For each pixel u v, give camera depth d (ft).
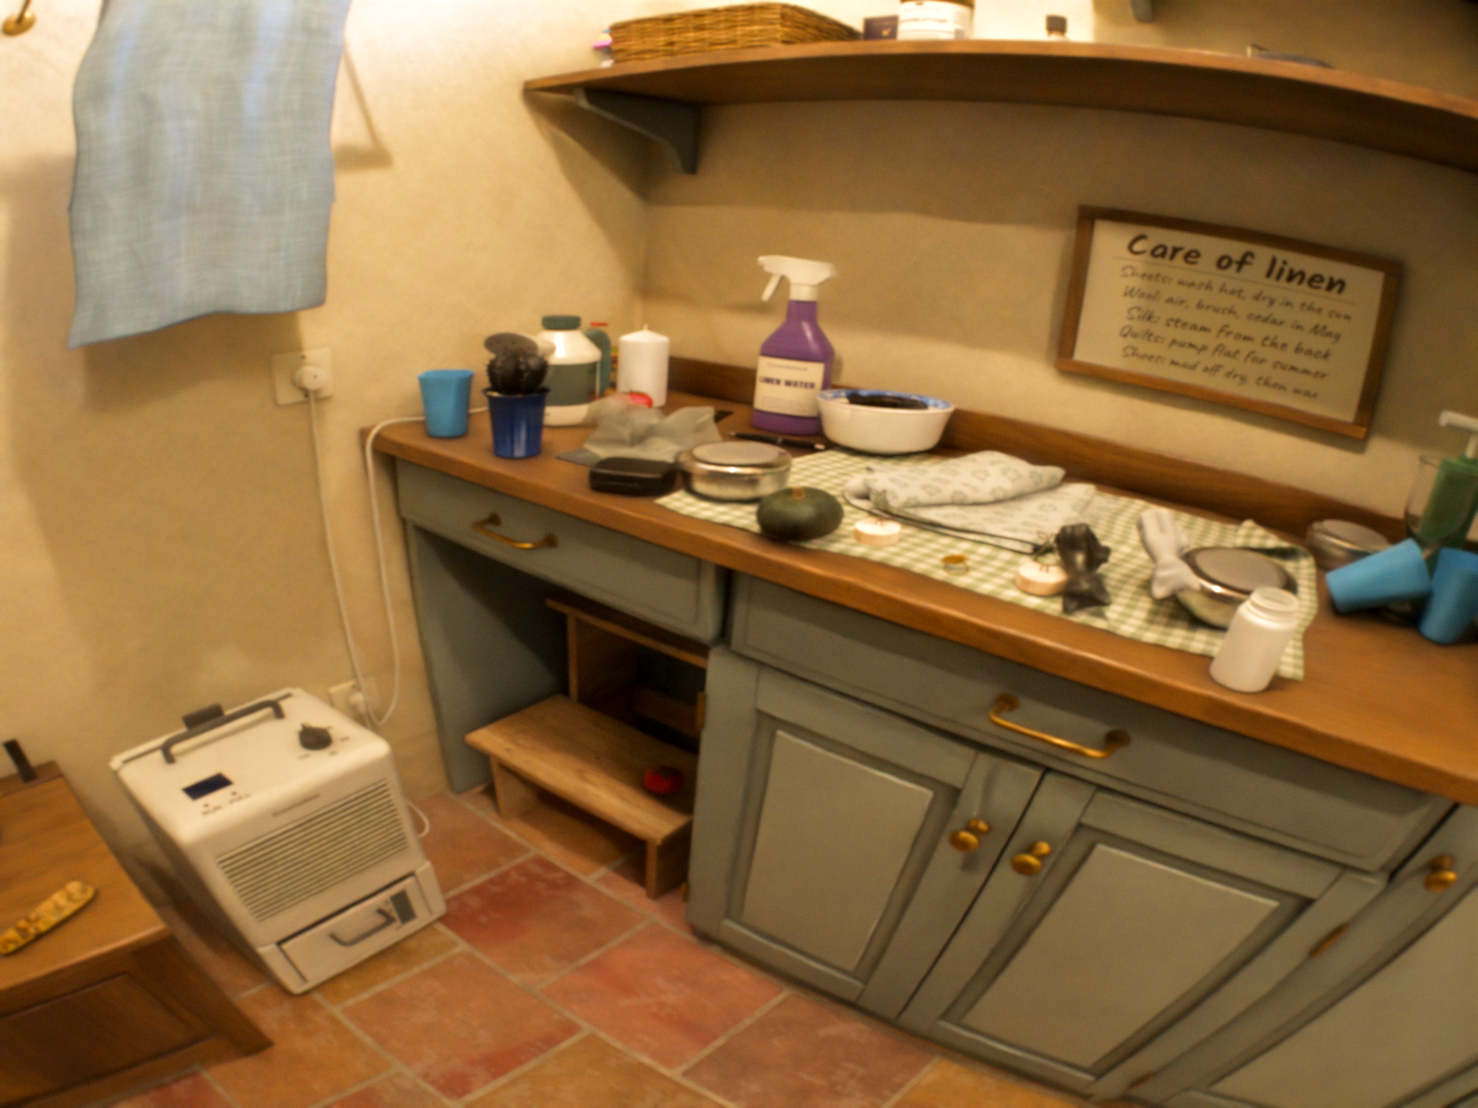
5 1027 1.685
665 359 4.114
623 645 5.025
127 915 2.156
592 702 5.003
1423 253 2.243
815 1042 3.249
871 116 3.409
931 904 2.737
